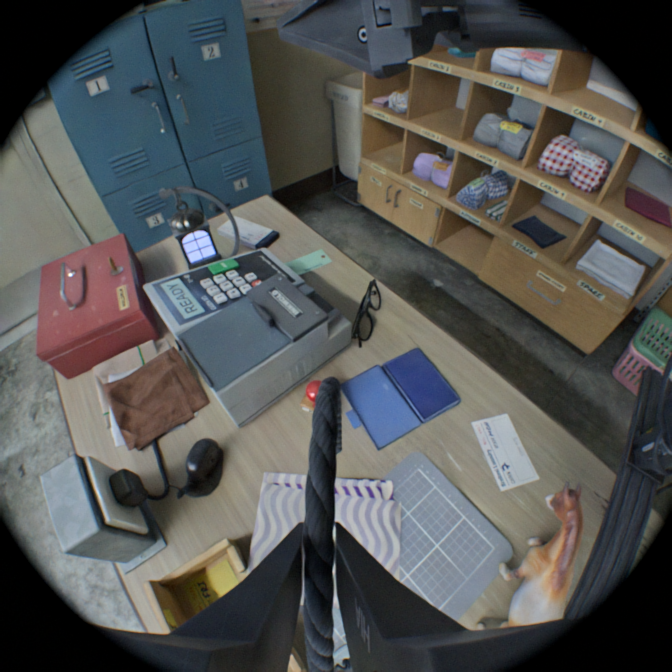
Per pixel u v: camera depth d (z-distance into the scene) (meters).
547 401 1.464
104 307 0.520
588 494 0.403
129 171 1.272
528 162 1.314
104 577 1.061
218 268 0.540
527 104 1.498
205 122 1.347
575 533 0.250
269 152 2.105
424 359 0.528
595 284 1.337
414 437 0.464
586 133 1.356
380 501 0.407
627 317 1.647
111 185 1.262
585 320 1.426
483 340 1.684
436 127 1.600
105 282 0.557
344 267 0.684
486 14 0.126
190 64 1.159
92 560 1.095
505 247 1.585
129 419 0.467
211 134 1.397
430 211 1.850
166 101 1.210
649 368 0.493
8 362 1.662
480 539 0.378
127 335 0.535
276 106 1.928
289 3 1.545
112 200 1.301
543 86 1.146
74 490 0.304
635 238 1.093
